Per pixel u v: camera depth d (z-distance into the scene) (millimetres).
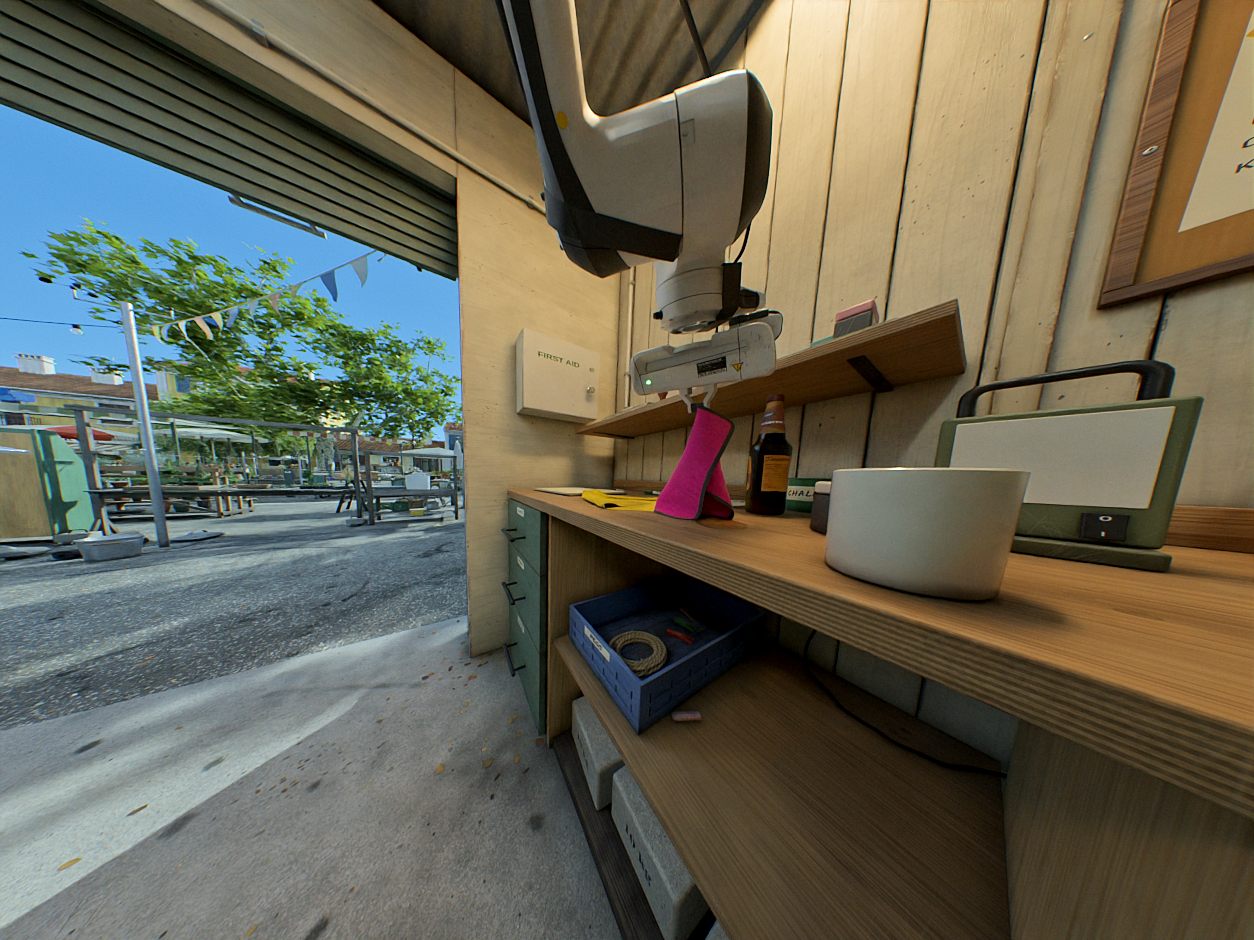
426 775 610
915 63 435
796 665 572
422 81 749
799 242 584
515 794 578
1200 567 204
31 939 388
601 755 547
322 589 1545
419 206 860
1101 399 318
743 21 685
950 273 410
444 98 779
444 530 3189
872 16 476
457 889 444
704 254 262
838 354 351
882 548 146
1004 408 369
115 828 508
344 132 713
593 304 1126
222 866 463
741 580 185
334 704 788
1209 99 264
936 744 406
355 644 1061
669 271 282
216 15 558
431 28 732
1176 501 286
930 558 133
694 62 768
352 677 892
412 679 890
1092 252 320
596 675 521
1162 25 279
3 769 600
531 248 961
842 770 366
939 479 129
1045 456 225
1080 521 215
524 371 887
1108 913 130
